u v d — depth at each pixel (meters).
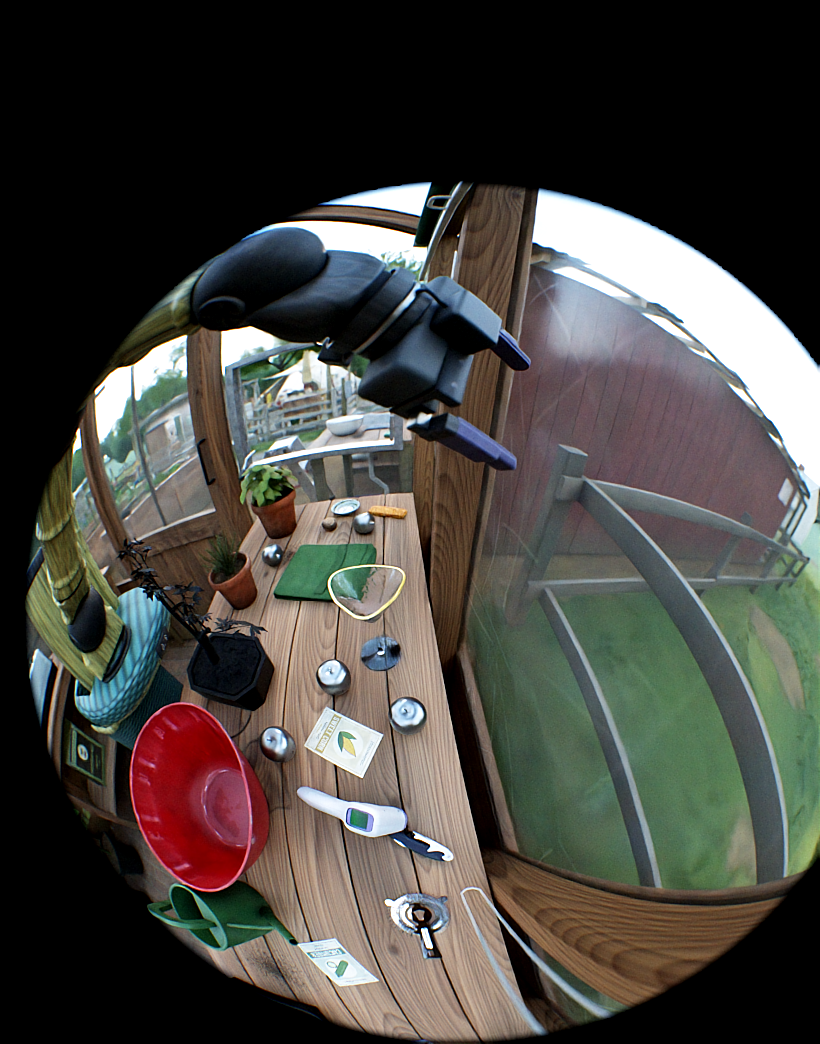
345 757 0.383
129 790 0.451
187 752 0.265
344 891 0.232
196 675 0.358
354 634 0.542
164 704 0.393
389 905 0.219
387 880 0.259
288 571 0.613
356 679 0.479
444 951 0.172
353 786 0.355
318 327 0.069
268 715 0.403
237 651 0.400
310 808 0.316
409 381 0.107
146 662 0.254
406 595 0.624
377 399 0.126
